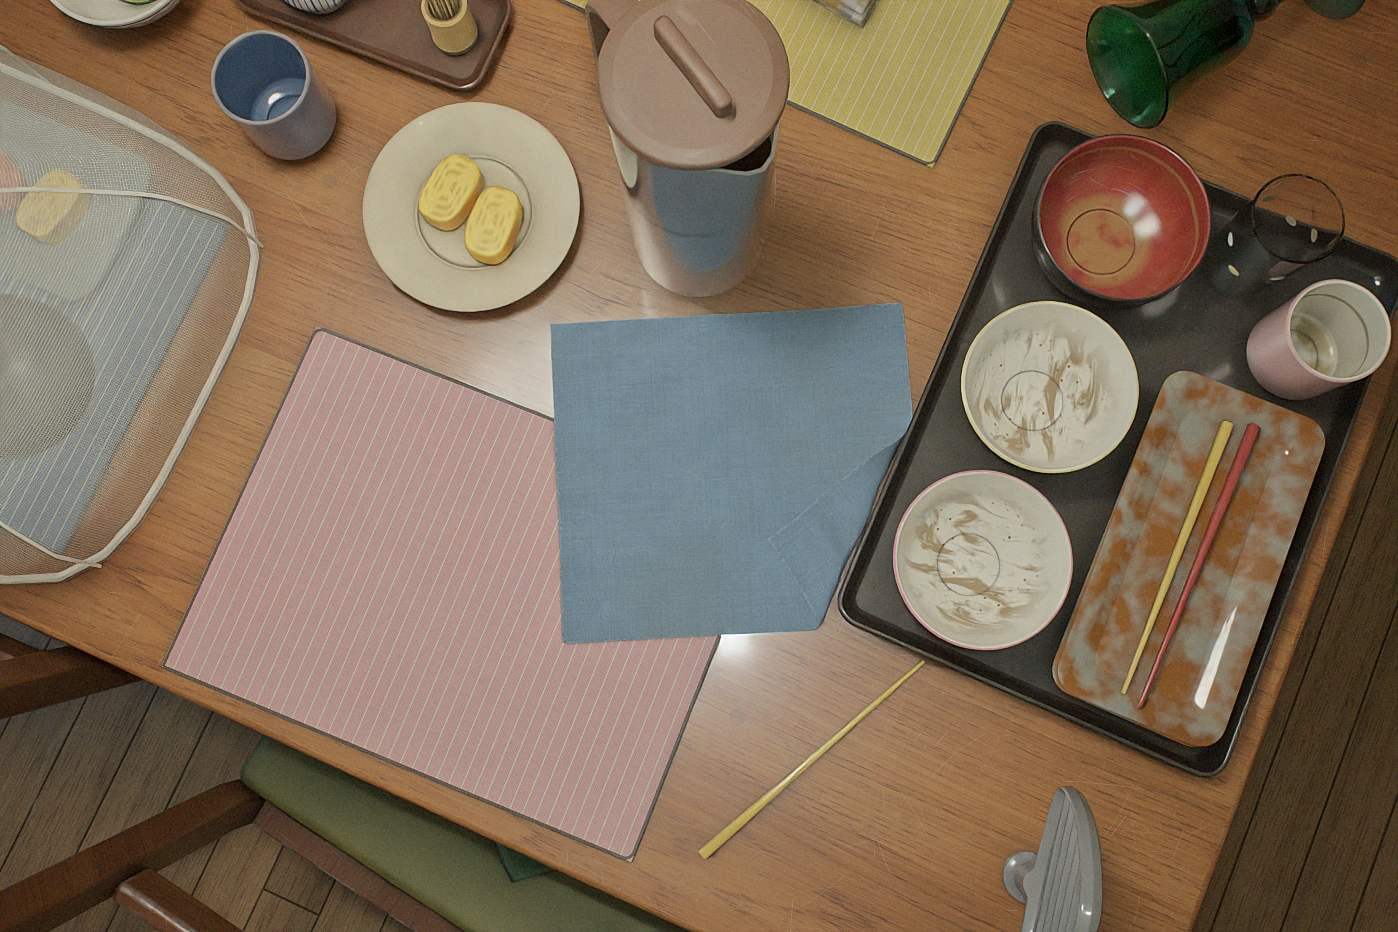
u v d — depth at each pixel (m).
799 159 0.940
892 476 0.882
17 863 1.553
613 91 0.672
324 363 0.919
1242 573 0.868
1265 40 0.949
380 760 0.879
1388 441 1.608
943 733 0.877
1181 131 0.940
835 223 0.933
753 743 0.878
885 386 0.913
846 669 0.884
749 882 0.864
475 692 0.882
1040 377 0.895
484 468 0.906
